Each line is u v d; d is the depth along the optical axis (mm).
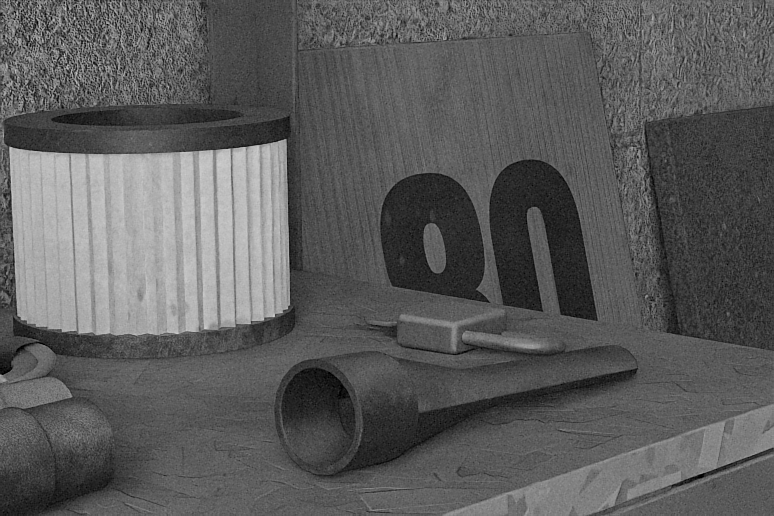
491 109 1218
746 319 1407
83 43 1005
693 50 1415
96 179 779
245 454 635
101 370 766
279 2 984
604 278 1279
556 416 681
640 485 638
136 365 774
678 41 1400
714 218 1391
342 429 630
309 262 1088
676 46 1399
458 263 1177
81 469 566
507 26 1256
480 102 1211
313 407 622
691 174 1377
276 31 989
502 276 1204
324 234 1099
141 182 780
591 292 1266
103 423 575
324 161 1106
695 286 1365
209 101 1073
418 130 1167
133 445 648
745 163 1428
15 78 975
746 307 1408
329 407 628
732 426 675
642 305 1405
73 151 776
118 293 785
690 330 1371
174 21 1048
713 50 1434
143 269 786
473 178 1197
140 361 782
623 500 631
